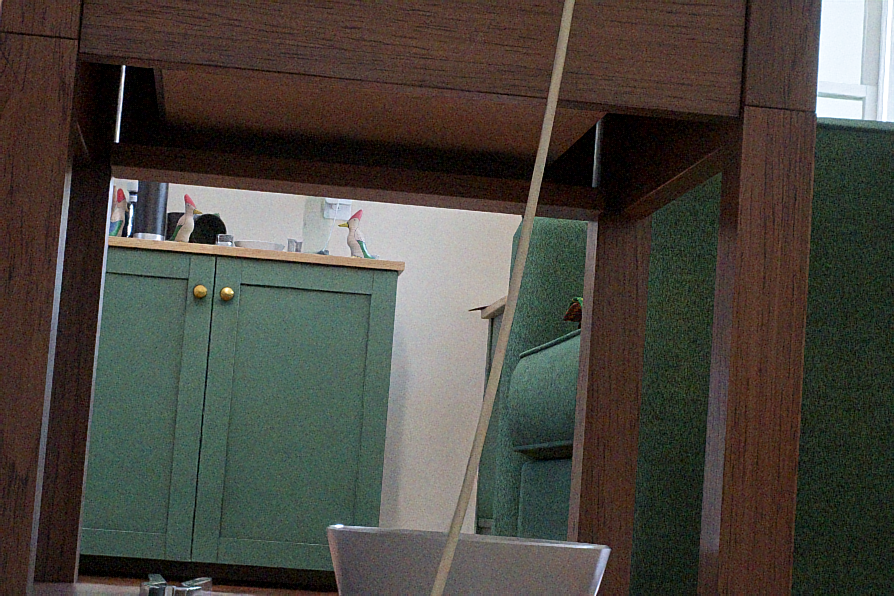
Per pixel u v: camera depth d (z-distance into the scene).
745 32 1.014
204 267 4.712
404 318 5.151
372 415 4.729
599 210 1.349
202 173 1.316
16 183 0.953
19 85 0.958
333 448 4.718
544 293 2.460
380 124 1.278
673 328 1.786
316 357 4.733
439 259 5.177
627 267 1.369
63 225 0.972
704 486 1.018
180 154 1.315
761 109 1.004
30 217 0.953
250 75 0.992
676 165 1.198
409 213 5.178
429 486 5.118
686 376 1.782
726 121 1.020
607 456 1.355
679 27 1.009
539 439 2.199
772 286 0.996
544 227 2.475
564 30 0.951
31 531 0.939
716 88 1.008
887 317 1.812
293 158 1.365
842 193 1.819
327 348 4.738
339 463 4.716
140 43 0.973
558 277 2.462
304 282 4.739
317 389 4.726
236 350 4.711
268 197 5.136
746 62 1.007
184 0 0.978
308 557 4.678
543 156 0.939
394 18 0.991
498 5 0.998
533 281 2.468
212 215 4.823
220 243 4.750
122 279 4.693
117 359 4.674
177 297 4.705
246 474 4.686
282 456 4.701
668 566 1.766
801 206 1.002
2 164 0.953
